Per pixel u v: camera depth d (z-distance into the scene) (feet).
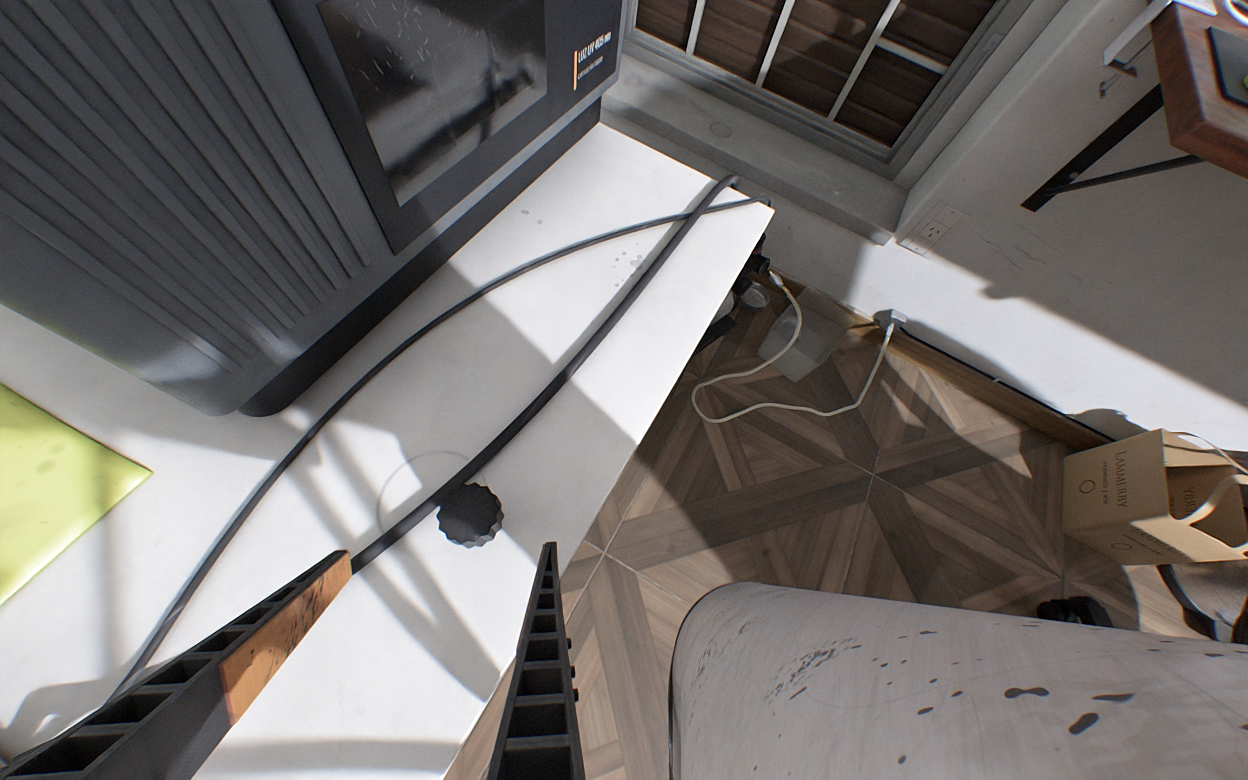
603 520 3.030
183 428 0.708
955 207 2.962
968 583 3.220
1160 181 2.385
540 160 1.002
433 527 0.698
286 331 0.610
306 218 0.554
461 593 0.663
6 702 0.538
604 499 0.759
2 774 0.256
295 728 0.567
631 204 1.095
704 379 3.665
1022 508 3.570
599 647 2.689
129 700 0.312
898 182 3.531
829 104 3.528
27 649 0.563
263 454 0.708
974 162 2.722
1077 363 3.368
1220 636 3.178
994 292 3.265
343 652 0.610
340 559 0.499
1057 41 2.263
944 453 3.694
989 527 3.449
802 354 3.938
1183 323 2.833
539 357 0.863
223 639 0.378
